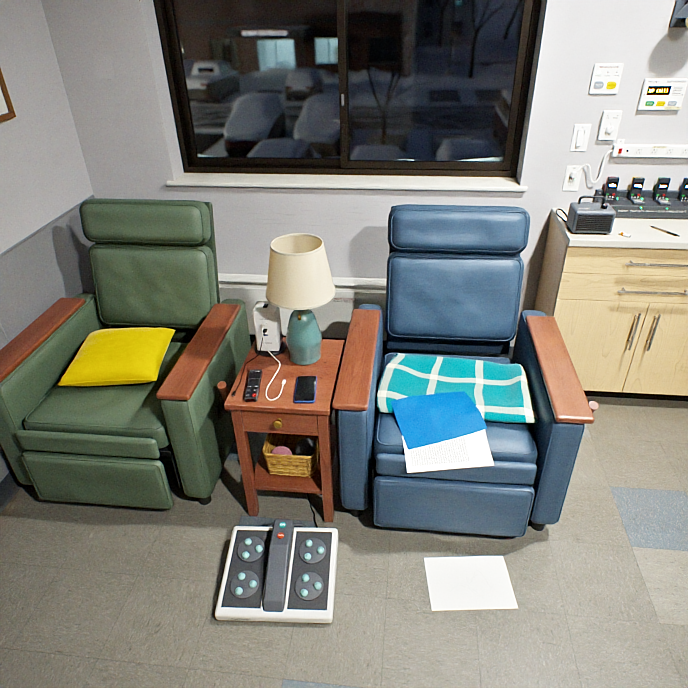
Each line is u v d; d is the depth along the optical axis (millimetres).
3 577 2055
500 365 2283
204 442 2130
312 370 2089
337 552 2119
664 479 2397
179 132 2804
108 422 2104
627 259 2373
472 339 2465
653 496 2320
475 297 2375
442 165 2756
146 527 2234
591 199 2625
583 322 2558
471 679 1725
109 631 1875
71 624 1898
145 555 2124
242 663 1778
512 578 2014
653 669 1740
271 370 2094
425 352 3190
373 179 2757
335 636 1846
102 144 2744
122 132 2700
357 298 2937
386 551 2119
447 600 1945
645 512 2251
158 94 2594
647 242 2303
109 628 1884
